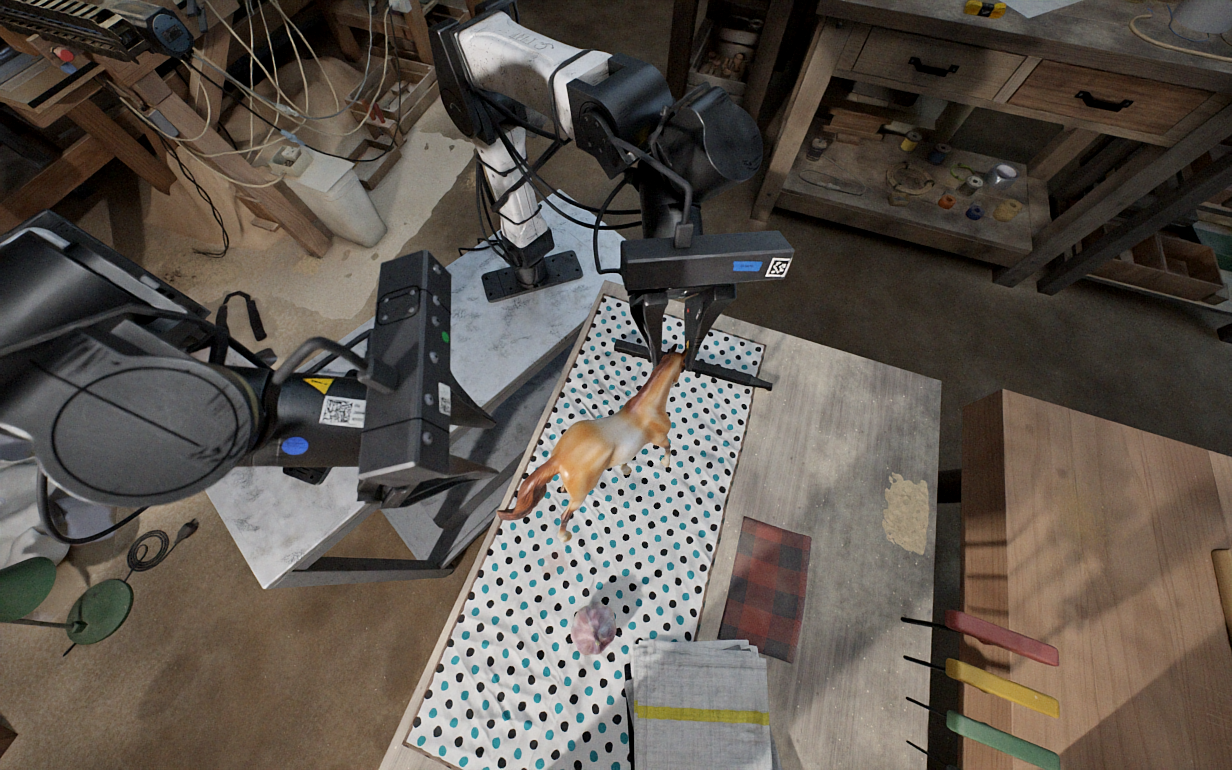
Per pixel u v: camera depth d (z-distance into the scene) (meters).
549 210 0.955
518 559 0.585
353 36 2.402
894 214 1.721
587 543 0.594
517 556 0.587
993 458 0.672
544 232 0.733
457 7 2.488
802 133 1.560
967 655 0.603
